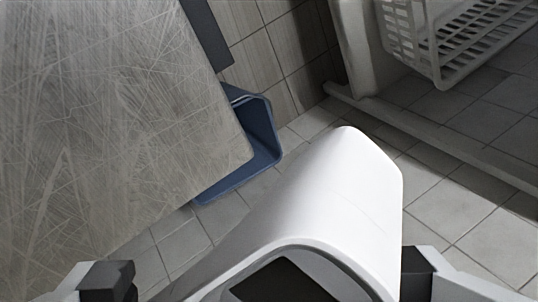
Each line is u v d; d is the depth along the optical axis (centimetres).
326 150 10.4
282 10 133.9
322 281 8.9
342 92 143.0
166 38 24.5
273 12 132.7
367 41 127.2
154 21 23.8
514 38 118.5
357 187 9.7
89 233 27.4
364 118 139.0
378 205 9.8
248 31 131.2
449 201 101.7
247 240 9.3
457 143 105.6
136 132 26.0
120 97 24.7
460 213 98.1
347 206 9.1
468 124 119.2
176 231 130.5
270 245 8.5
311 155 10.5
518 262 84.7
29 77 22.0
